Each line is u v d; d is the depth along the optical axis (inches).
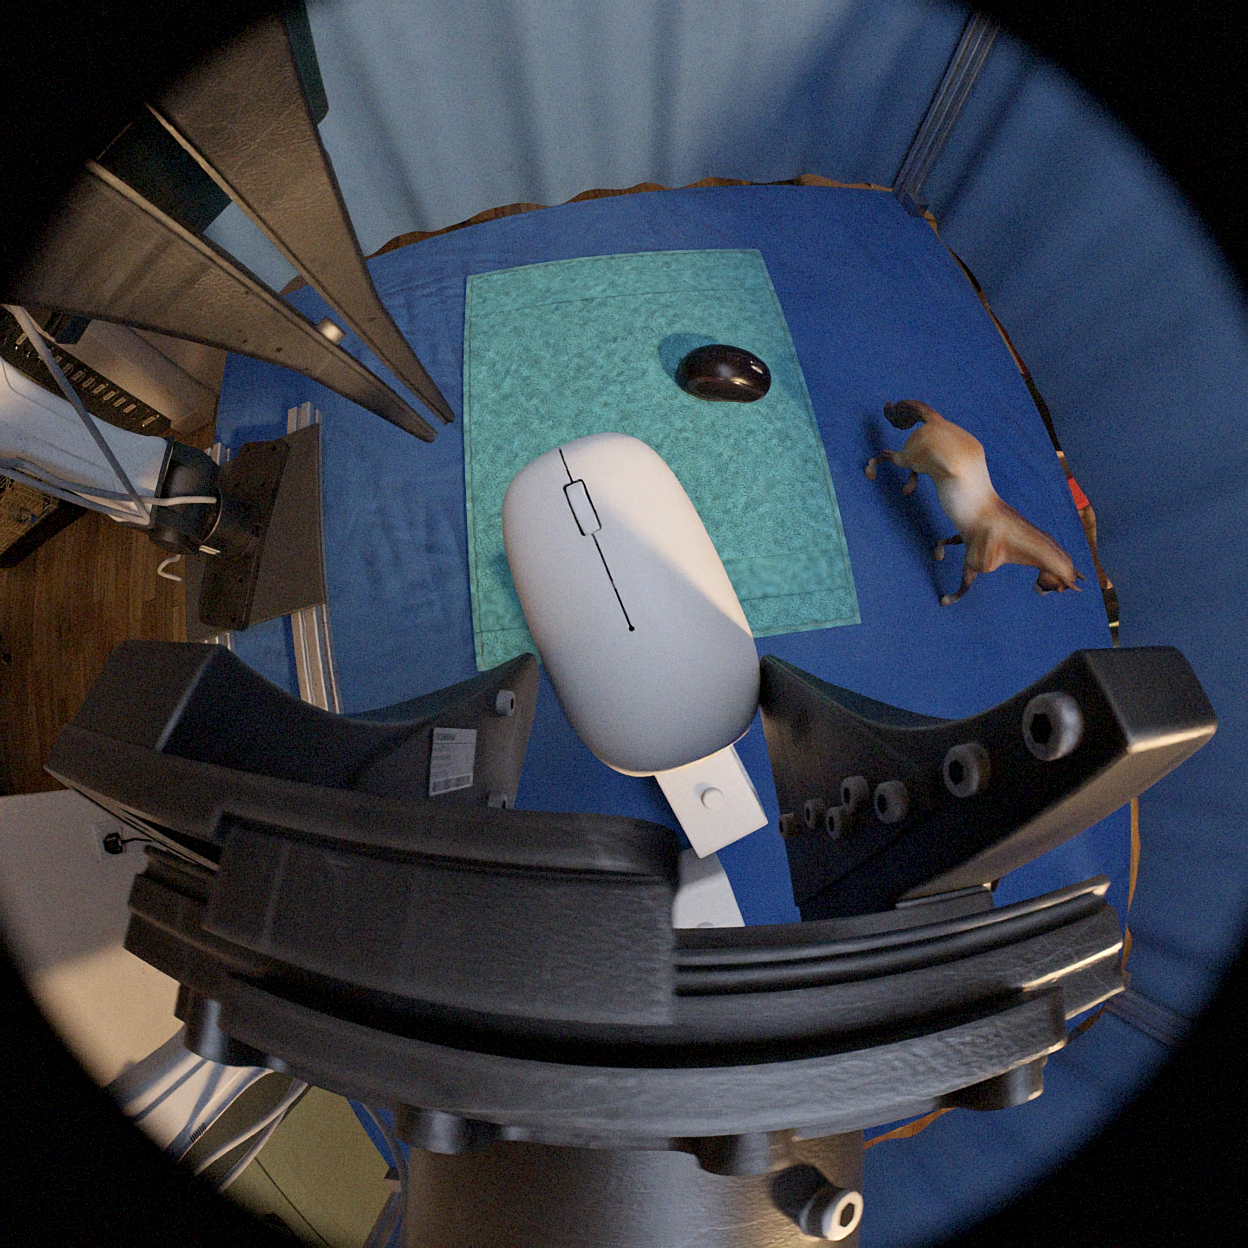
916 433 13.99
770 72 13.50
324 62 9.28
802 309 19.12
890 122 15.98
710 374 17.04
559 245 19.86
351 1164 22.67
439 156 16.02
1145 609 15.15
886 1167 11.82
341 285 2.30
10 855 15.83
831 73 13.51
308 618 16.35
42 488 6.37
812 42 11.57
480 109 14.33
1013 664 16.80
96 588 48.85
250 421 18.98
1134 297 10.76
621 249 19.74
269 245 17.46
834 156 18.98
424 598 17.58
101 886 24.21
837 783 3.36
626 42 11.92
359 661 17.30
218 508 14.00
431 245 20.15
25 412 5.55
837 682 16.90
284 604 16.20
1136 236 9.13
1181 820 12.63
